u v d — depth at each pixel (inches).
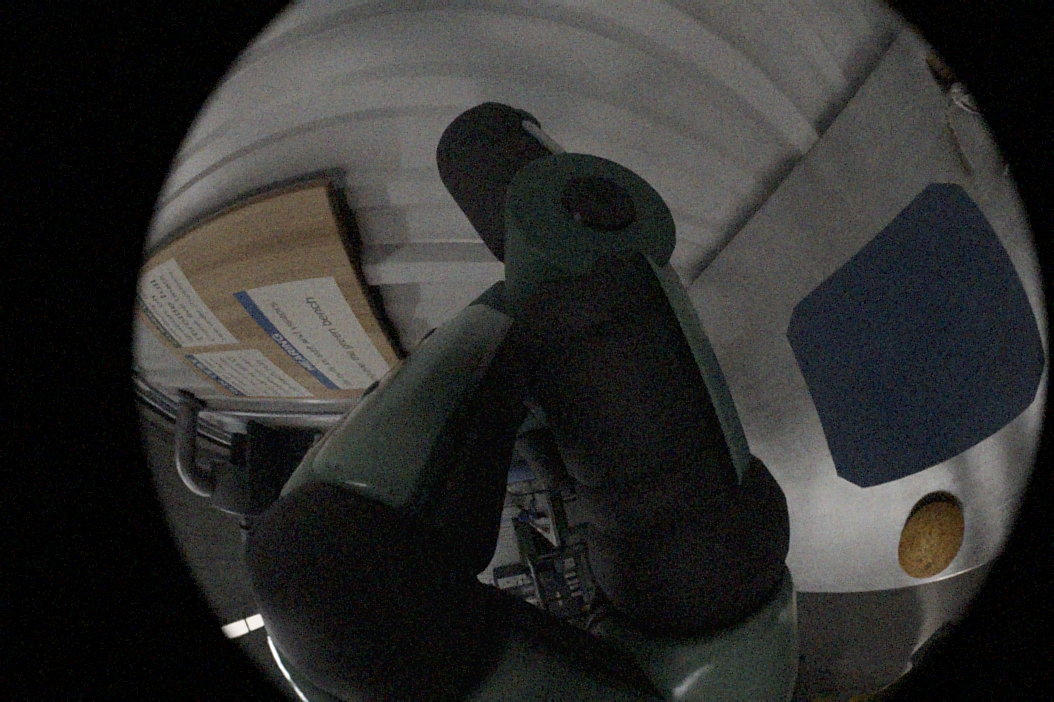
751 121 6.41
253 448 14.21
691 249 12.96
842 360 6.89
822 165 6.33
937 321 3.38
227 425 14.64
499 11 2.66
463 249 9.48
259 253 4.22
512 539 180.61
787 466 8.97
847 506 6.04
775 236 9.22
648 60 4.62
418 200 6.97
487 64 4.05
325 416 17.80
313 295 7.13
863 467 5.70
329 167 4.51
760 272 10.22
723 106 6.00
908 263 4.14
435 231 8.58
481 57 3.80
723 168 8.26
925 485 3.24
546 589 140.07
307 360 10.34
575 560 120.96
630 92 5.60
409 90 3.75
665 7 2.68
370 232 7.40
